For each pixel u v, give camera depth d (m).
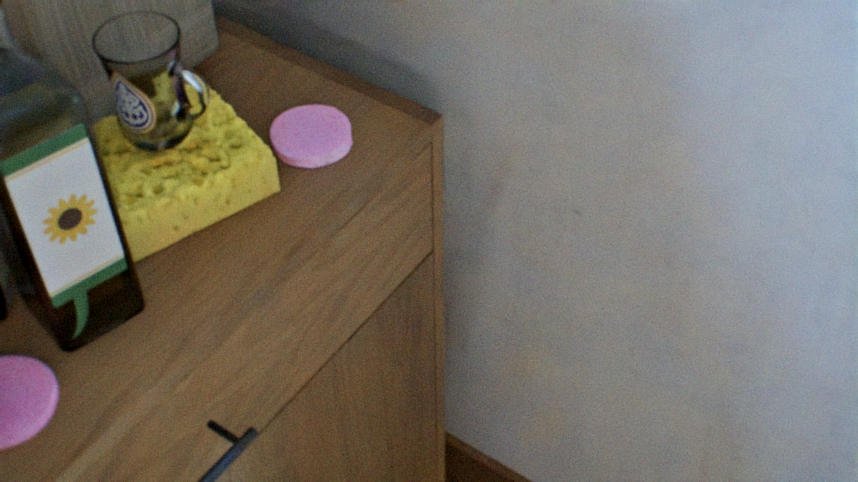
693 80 1.014
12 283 0.883
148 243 0.922
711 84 1.005
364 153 1.020
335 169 1.005
